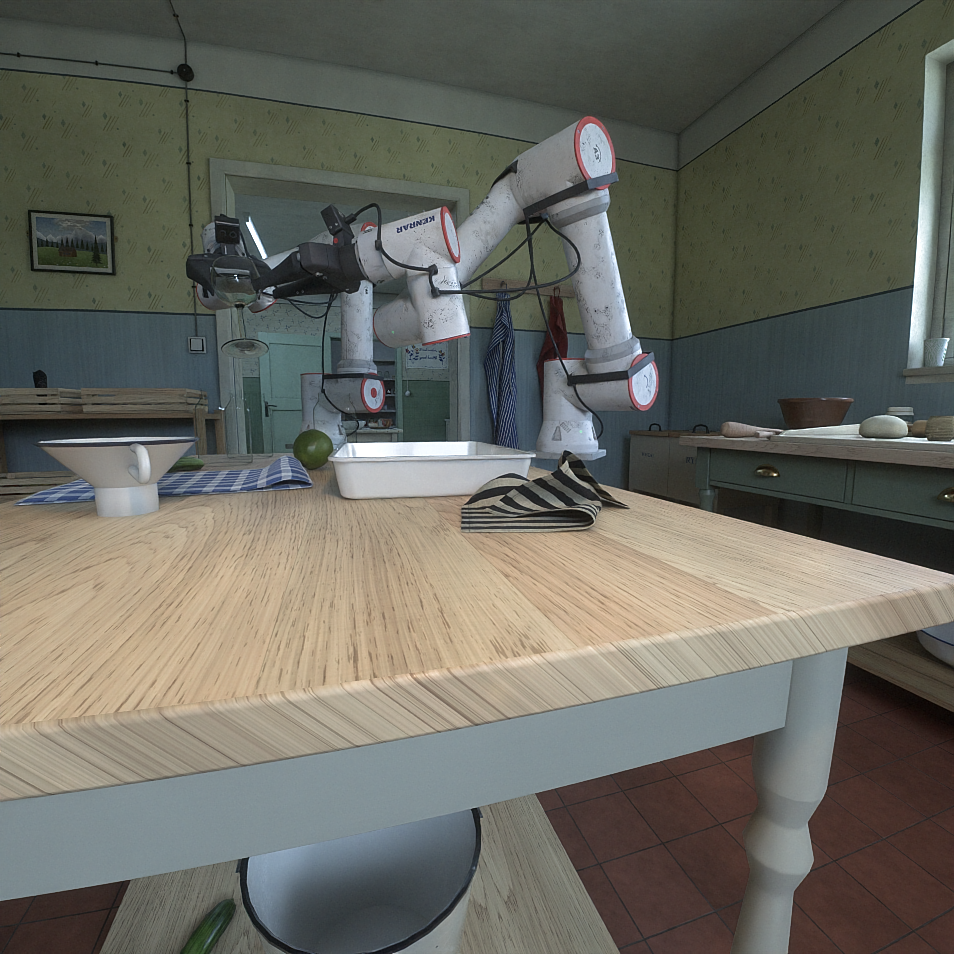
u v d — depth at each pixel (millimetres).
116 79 2079
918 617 249
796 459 1475
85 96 2054
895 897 792
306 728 159
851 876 840
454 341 2765
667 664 200
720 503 2234
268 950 405
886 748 1184
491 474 558
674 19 2050
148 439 513
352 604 233
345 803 219
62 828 184
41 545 334
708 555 316
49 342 2147
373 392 1360
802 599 237
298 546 339
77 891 805
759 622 214
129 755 143
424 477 540
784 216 2263
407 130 2482
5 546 330
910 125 1702
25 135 2007
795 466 1479
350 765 217
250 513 456
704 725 279
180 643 190
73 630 199
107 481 425
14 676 161
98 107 2075
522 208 891
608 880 855
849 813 986
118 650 183
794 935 741
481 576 275
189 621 211
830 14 1950
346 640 195
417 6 1999
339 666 174
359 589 254
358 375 1315
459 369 2722
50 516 436
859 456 1233
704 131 2729
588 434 1066
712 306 2758
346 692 161
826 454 1323
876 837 921
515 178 857
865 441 1238
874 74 1806
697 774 1121
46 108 2016
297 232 4590
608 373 936
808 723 292
